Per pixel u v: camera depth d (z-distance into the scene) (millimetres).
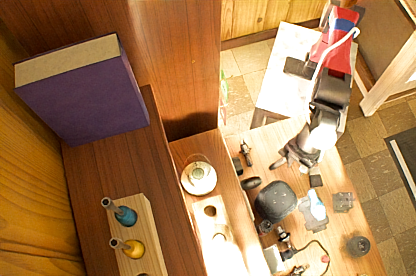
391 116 2014
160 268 533
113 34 485
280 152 852
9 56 529
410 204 1821
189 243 606
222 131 1989
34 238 449
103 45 478
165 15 589
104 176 650
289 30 1352
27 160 501
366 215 1807
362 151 1937
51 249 492
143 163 659
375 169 1898
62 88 489
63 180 643
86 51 475
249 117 2018
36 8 477
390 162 1911
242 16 1946
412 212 1805
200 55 732
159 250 575
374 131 1980
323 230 1031
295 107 1232
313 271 988
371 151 1937
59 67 467
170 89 819
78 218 622
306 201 998
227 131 1989
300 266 966
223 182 900
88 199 635
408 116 2013
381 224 1787
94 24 552
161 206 630
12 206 410
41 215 492
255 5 1889
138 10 557
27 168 493
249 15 1956
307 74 1253
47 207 525
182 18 610
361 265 989
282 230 1008
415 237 1754
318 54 1080
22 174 469
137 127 678
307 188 1079
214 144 937
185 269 590
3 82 483
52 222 525
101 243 606
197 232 856
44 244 477
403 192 1847
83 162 660
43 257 451
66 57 473
